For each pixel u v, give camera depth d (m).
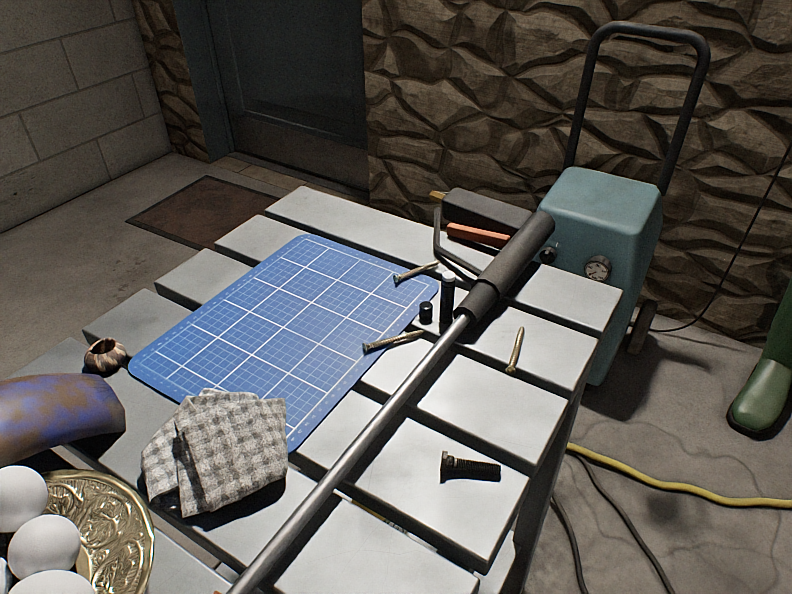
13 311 1.848
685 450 1.428
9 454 0.432
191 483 0.463
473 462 0.489
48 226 2.241
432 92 1.822
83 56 2.241
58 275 1.995
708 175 1.517
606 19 1.444
